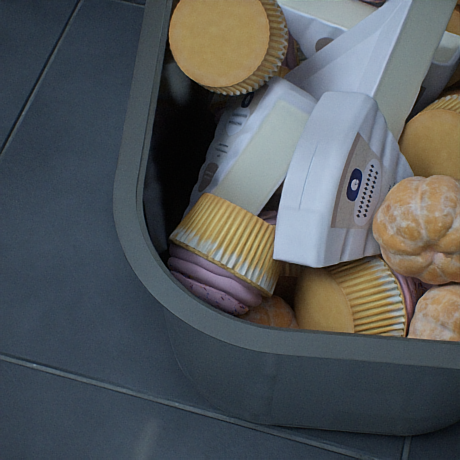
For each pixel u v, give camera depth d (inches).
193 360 18.44
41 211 23.49
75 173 24.14
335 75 20.28
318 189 17.27
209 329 15.03
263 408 18.80
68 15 27.24
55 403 20.70
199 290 17.99
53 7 27.41
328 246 17.33
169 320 18.27
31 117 25.15
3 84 25.78
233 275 17.82
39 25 27.01
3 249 22.87
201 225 18.01
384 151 18.28
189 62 18.66
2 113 25.22
